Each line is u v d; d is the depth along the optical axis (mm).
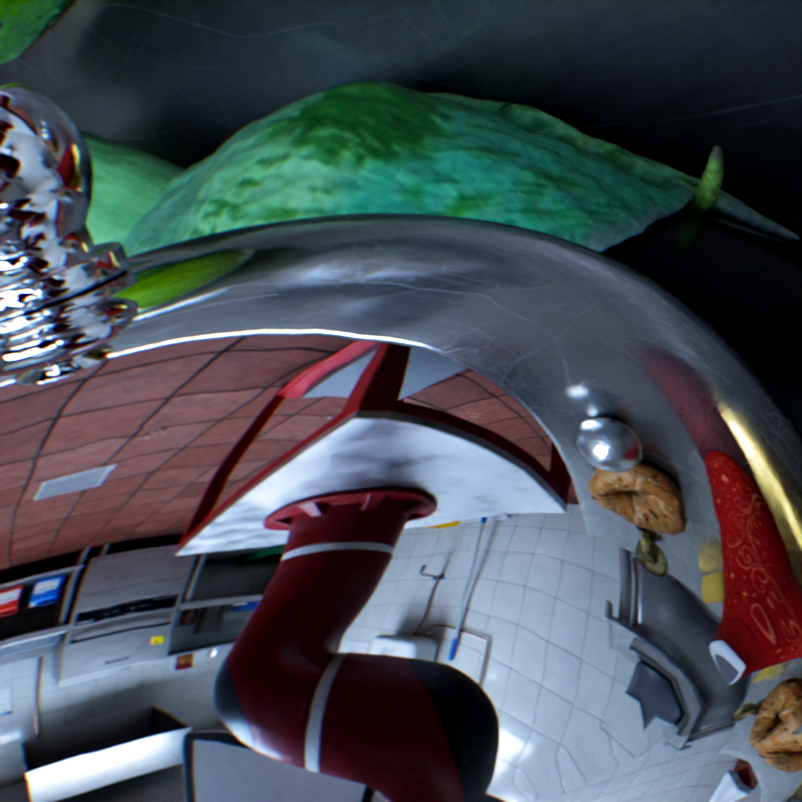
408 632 85
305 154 218
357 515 86
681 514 94
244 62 247
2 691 82
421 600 85
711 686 91
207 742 82
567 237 219
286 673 83
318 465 87
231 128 254
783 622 96
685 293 223
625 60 251
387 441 88
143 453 87
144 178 232
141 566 83
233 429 87
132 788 81
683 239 229
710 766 90
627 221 224
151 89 249
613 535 91
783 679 94
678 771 89
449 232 105
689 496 94
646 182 240
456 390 91
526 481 89
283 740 82
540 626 87
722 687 92
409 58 249
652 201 230
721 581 94
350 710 83
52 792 81
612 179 229
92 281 103
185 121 252
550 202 221
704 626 92
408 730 84
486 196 219
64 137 103
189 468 86
